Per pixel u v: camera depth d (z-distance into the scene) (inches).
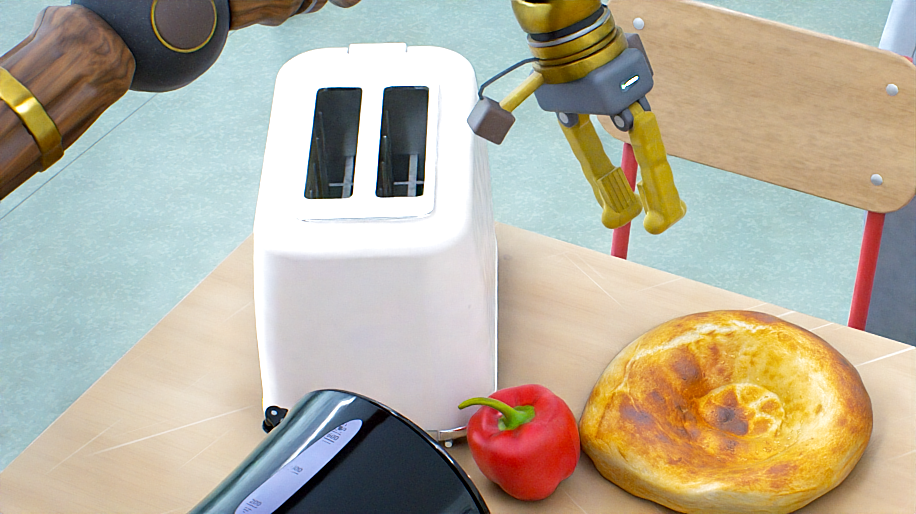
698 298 70.69
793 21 132.61
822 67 77.20
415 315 61.34
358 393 63.03
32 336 107.23
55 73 48.51
